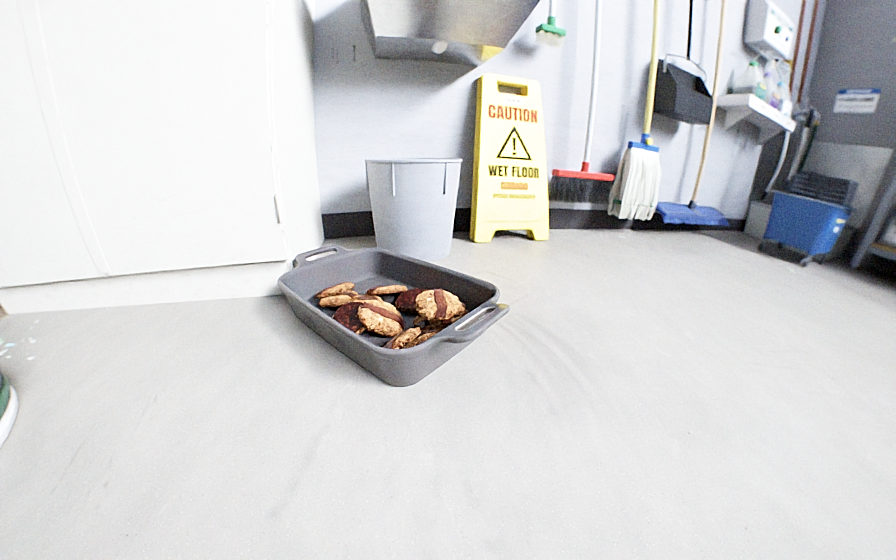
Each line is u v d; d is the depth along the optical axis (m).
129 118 0.339
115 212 0.400
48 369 0.286
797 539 0.140
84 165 0.341
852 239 1.177
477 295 0.523
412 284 0.616
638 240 1.136
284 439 0.283
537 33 0.765
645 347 0.464
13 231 0.326
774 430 0.263
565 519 0.211
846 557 0.111
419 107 0.867
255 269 0.565
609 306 0.604
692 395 0.348
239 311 0.531
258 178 0.467
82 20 0.230
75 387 0.273
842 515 0.143
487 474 0.263
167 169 0.405
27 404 0.220
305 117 0.684
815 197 0.947
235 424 0.289
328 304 0.506
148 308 0.505
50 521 0.123
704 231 1.464
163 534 0.152
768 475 0.209
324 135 0.836
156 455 0.223
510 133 0.899
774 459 0.225
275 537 0.179
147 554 0.133
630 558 0.166
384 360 0.343
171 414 0.280
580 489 0.240
